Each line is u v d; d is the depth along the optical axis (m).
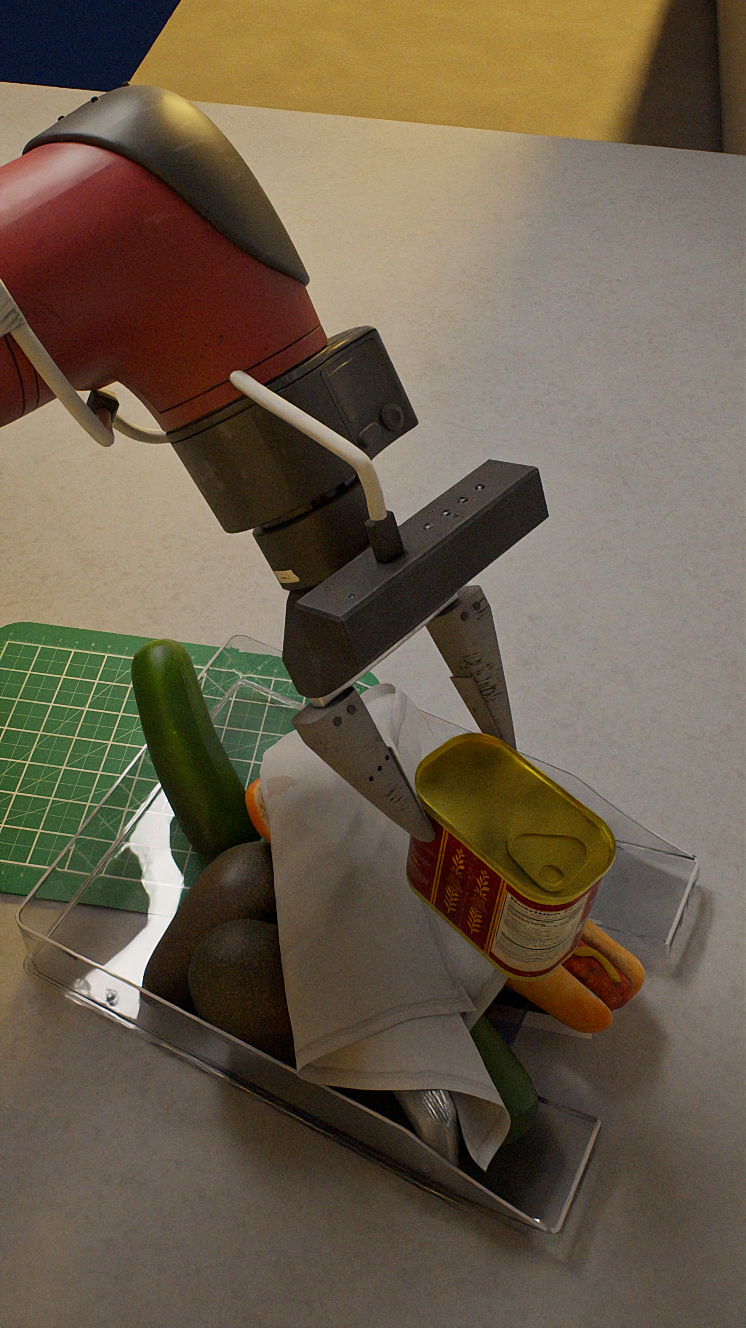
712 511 0.981
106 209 0.440
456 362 1.101
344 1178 0.644
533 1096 0.624
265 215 0.478
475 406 1.061
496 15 3.519
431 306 1.156
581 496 0.989
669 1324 0.602
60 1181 0.640
